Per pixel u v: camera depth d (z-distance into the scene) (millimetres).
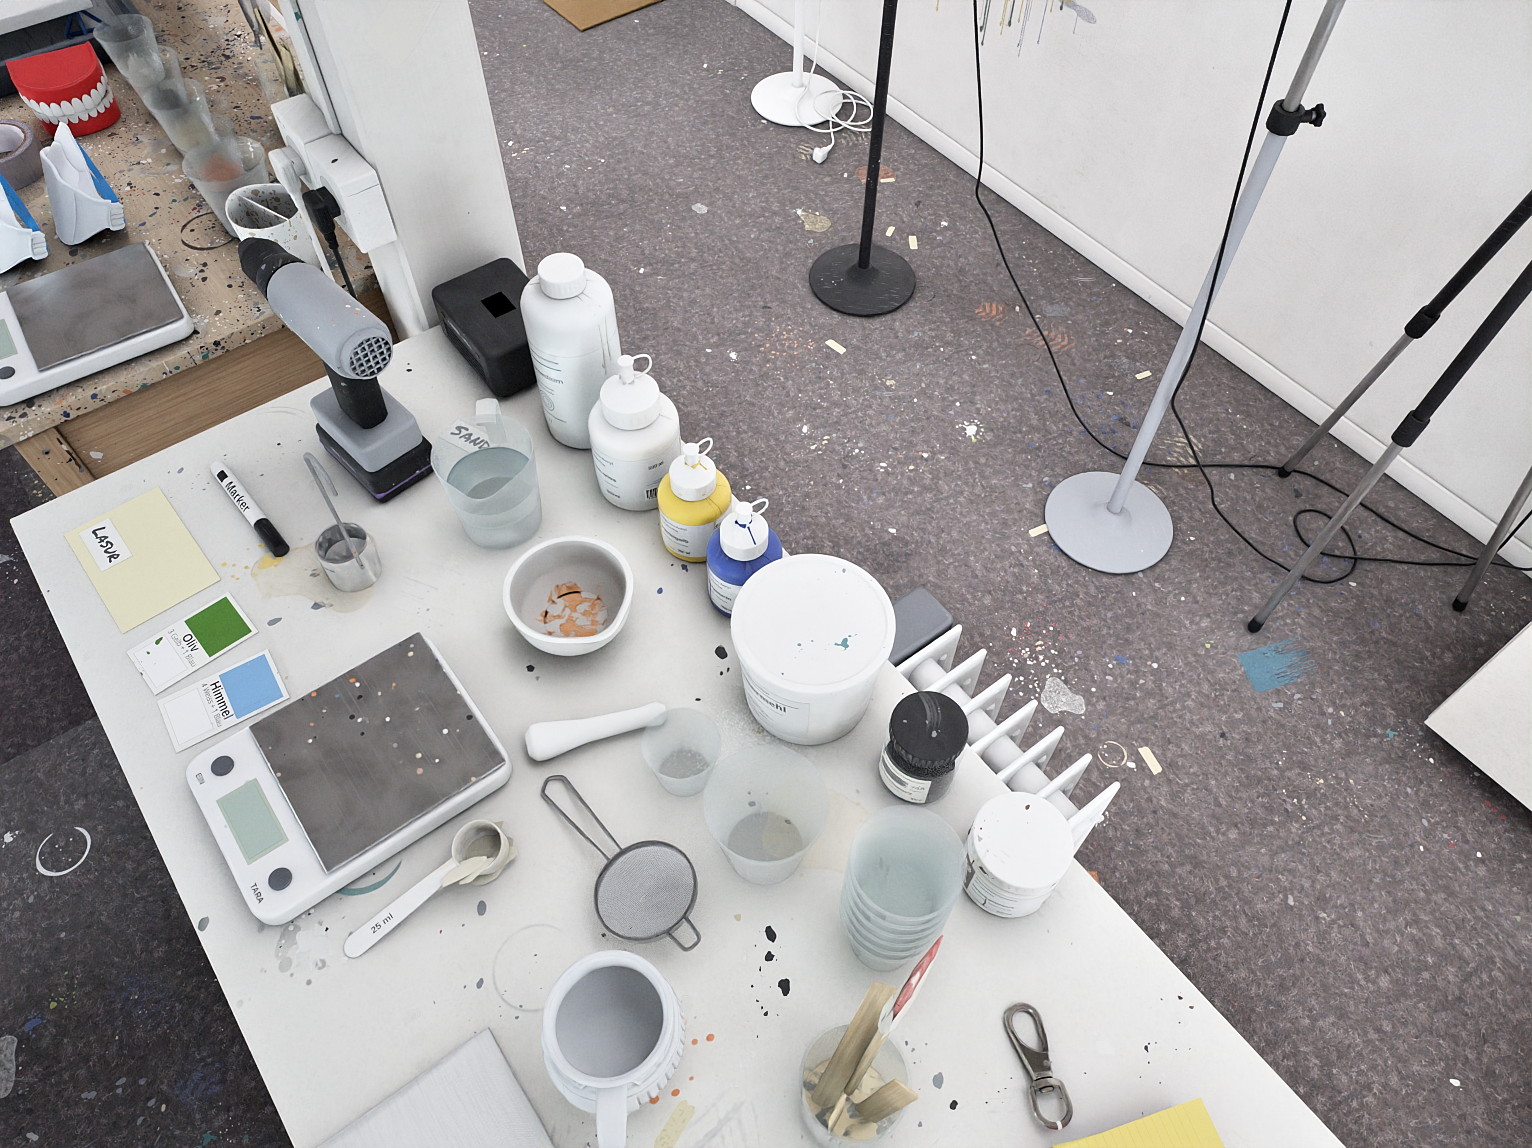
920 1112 791
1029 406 2398
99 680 985
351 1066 804
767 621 892
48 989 1672
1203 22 2131
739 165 2885
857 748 956
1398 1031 1661
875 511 2225
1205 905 1769
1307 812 1863
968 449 2324
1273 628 2075
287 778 899
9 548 2144
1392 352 1894
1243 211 1581
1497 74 1763
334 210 1103
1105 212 2573
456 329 1177
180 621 1020
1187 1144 740
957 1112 791
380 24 997
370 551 1027
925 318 2556
